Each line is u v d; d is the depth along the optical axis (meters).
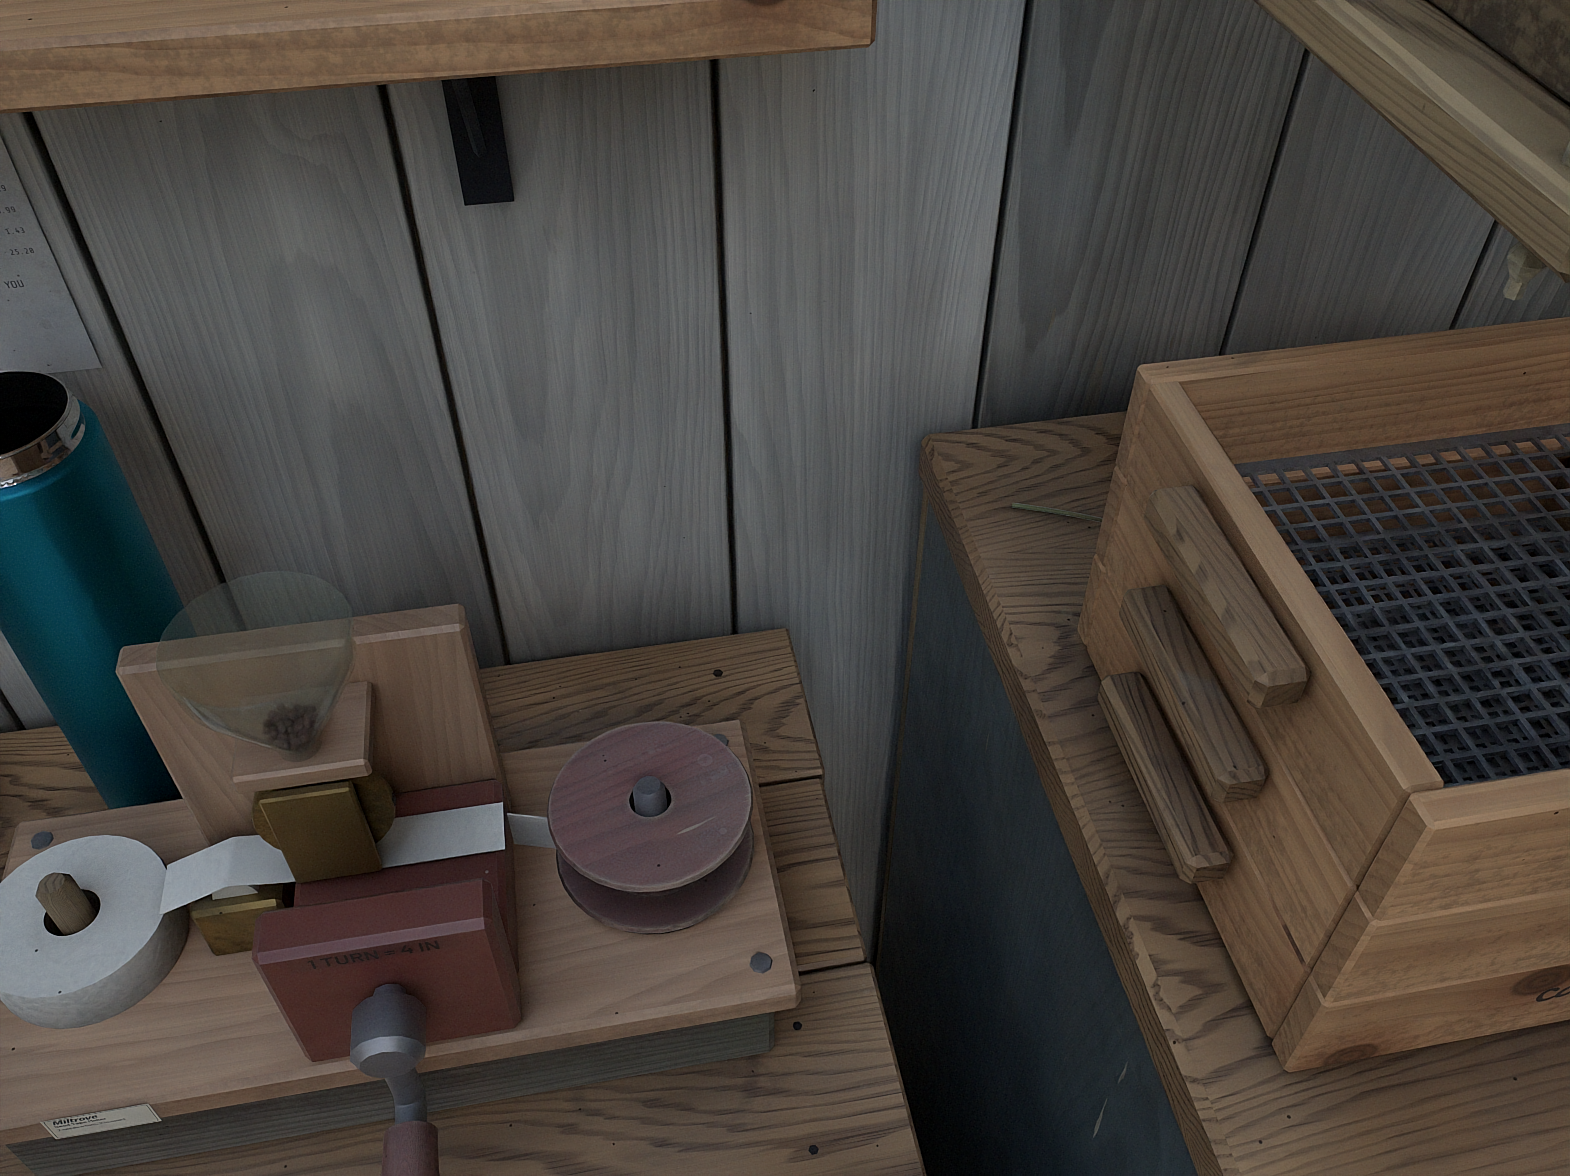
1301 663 0.395
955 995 0.818
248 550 0.711
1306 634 0.397
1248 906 0.458
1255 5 0.600
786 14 0.393
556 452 0.703
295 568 0.725
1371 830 0.375
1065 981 0.593
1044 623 0.607
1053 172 0.641
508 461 0.701
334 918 0.481
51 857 0.565
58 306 0.593
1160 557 0.493
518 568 0.756
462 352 0.650
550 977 0.555
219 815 0.567
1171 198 0.663
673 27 0.389
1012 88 0.606
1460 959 0.408
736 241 0.635
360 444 0.677
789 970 0.557
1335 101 0.642
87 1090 0.520
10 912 0.546
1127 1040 0.523
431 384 0.659
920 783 0.839
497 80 0.561
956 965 0.804
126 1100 0.518
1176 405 0.474
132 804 0.664
